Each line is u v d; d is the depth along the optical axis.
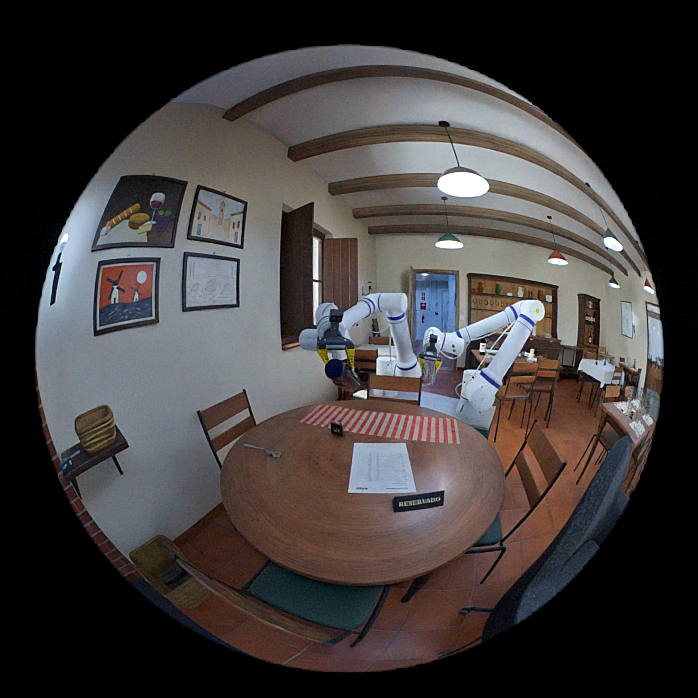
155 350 0.837
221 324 1.263
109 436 0.431
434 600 0.559
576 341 3.499
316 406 1.292
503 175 1.497
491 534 0.585
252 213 1.337
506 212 2.406
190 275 0.981
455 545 0.389
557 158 0.496
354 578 0.332
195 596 0.326
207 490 1.104
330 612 0.345
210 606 0.334
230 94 0.353
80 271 0.284
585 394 2.637
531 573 0.182
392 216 3.505
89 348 0.446
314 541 0.444
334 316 0.739
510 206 2.199
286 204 1.684
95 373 0.486
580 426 1.765
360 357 2.518
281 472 0.720
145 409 0.773
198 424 1.107
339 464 0.781
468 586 0.584
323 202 2.309
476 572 0.671
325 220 2.417
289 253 1.756
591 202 0.671
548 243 2.859
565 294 3.425
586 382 3.217
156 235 0.702
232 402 1.125
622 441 0.189
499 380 1.135
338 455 0.837
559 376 3.467
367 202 2.969
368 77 0.453
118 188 0.277
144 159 0.318
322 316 0.848
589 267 2.851
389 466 0.760
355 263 2.653
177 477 0.905
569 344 3.605
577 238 1.901
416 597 0.613
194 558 0.695
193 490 0.996
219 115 0.582
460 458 0.760
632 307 1.262
